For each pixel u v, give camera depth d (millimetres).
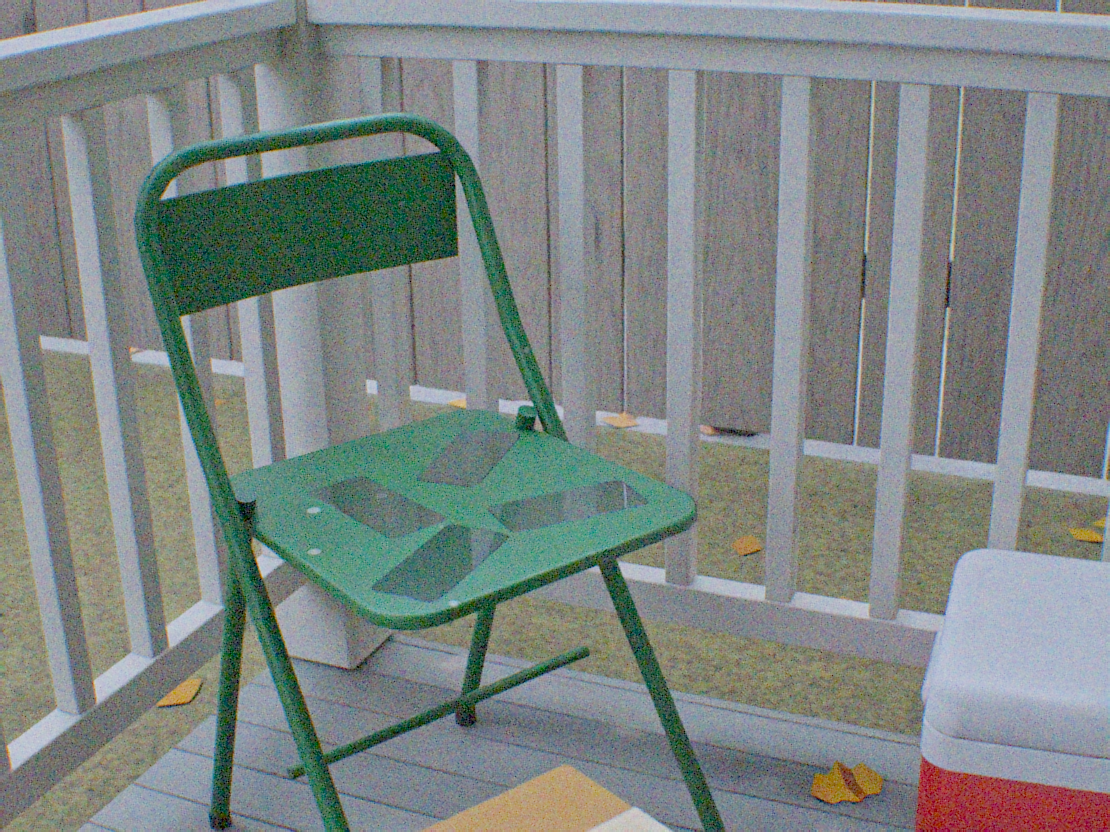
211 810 1697
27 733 1534
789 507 1742
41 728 1544
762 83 2515
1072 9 2277
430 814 1735
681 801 1752
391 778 1802
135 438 1601
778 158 2550
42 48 1347
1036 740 1295
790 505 1740
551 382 2884
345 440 1954
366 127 1566
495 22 1643
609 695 1975
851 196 2524
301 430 1936
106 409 1576
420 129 1606
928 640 1728
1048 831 1324
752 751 1846
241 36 1635
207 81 2946
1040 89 1468
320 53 1770
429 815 1735
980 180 2429
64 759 1546
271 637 1396
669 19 1566
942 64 1497
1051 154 1489
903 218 1572
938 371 2570
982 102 2384
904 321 1611
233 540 1405
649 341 2765
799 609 1780
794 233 1625
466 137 1737
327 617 2014
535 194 2751
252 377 1829
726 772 1805
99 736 1598
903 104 1530
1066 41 1418
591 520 1418
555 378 2869
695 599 1831
